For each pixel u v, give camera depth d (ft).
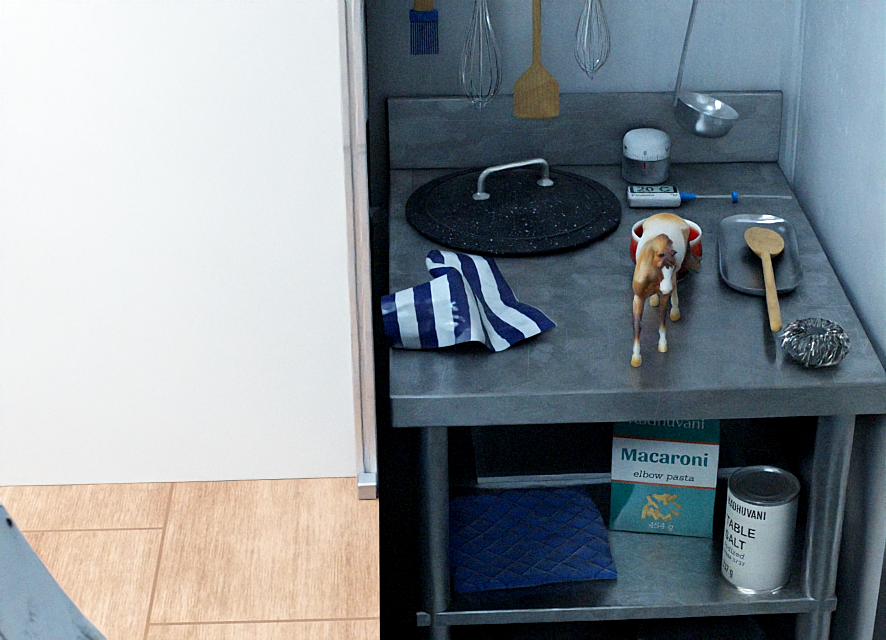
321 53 4.827
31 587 2.621
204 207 5.025
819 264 6.835
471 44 7.363
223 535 5.189
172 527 5.227
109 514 5.290
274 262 5.115
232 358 5.255
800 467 7.784
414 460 6.246
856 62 6.605
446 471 6.282
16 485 5.433
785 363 6.133
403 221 7.226
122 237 5.058
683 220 6.242
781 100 7.622
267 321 5.203
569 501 7.133
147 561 5.072
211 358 5.252
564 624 7.043
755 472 6.622
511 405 5.994
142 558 5.086
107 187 4.984
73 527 5.229
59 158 4.936
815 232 7.382
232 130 4.921
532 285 6.693
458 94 7.622
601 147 7.696
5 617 2.567
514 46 7.529
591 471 7.334
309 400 5.333
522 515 7.066
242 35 4.794
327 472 5.454
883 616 6.393
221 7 4.754
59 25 4.756
